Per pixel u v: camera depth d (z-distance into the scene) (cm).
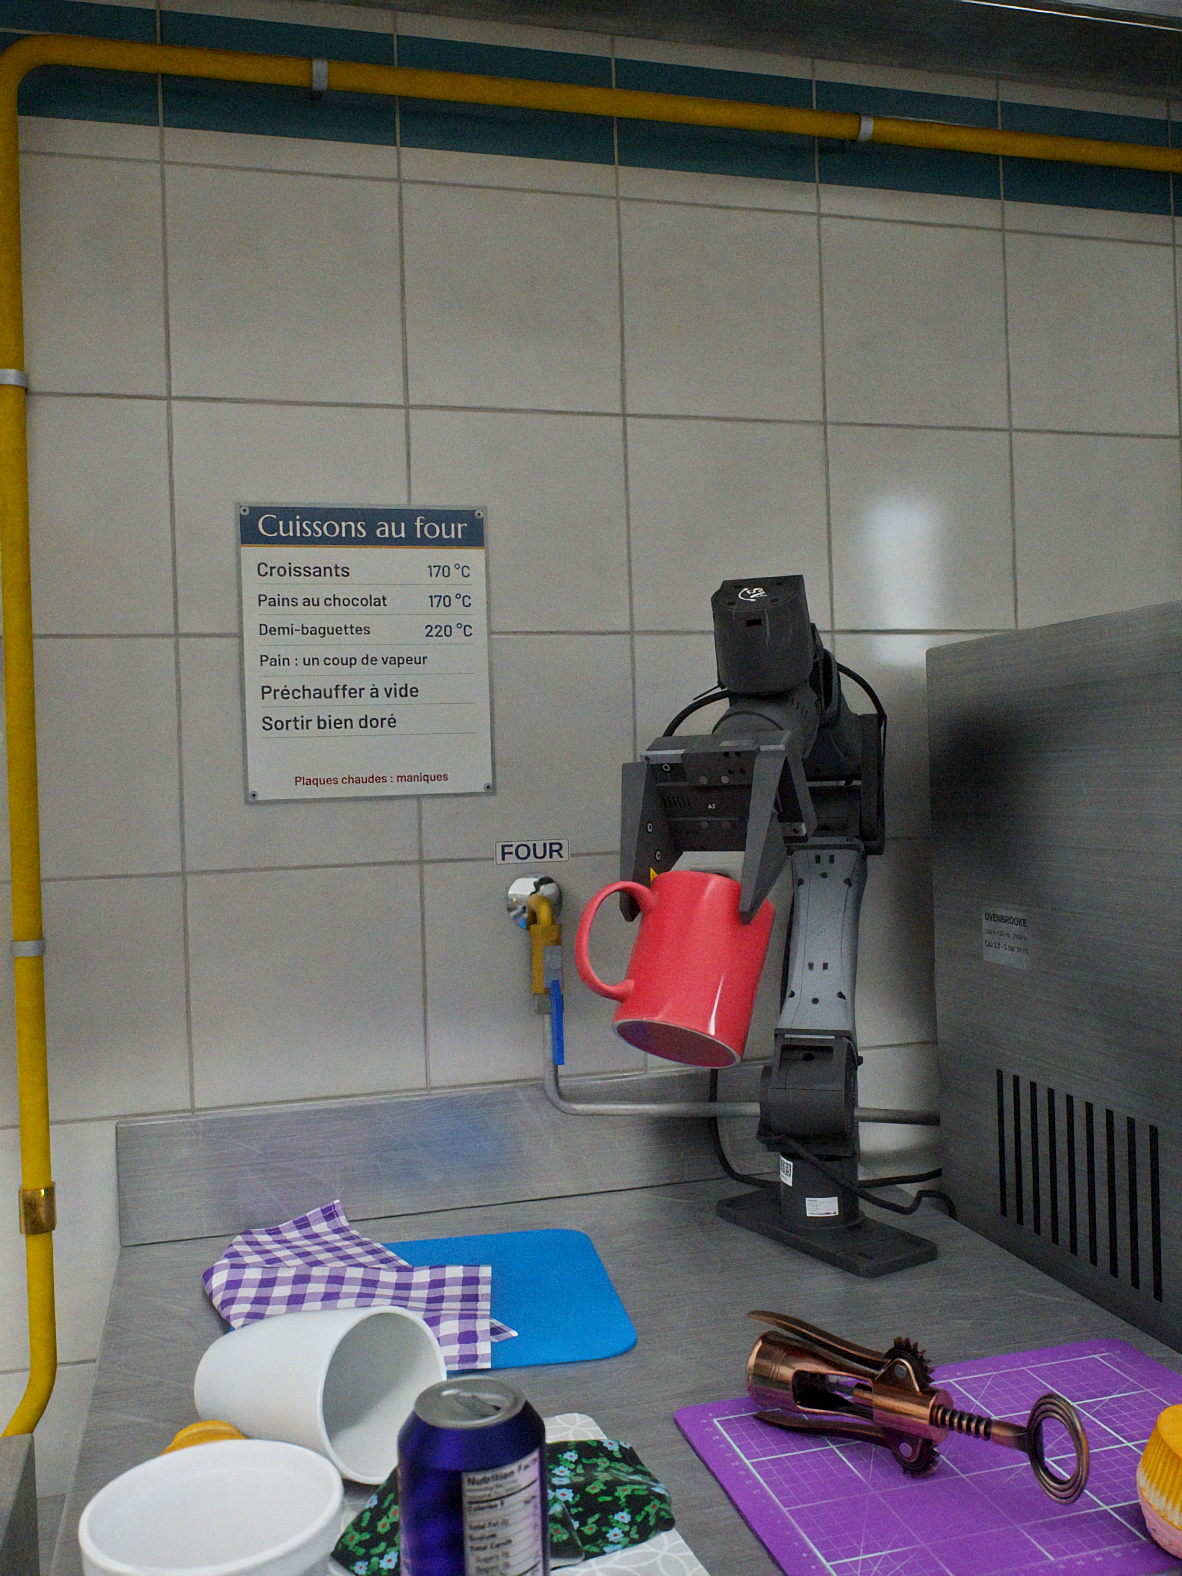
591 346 123.9
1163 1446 61.9
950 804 117.6
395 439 119.2
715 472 126.9
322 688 117.2
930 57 130.1
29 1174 106.8
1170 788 90.0
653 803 87.4
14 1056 110.8
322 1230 112.7
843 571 130.2
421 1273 99.4
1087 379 137.4
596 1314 93.1
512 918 121.3
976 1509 66.9
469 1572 51.5
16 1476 79.7
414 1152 116.7
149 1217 111.0
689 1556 63.9
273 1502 53.7
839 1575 61.8
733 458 127.4
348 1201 115.2
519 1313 93.7
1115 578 138.0
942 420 133.1
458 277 120.7
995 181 134.8
